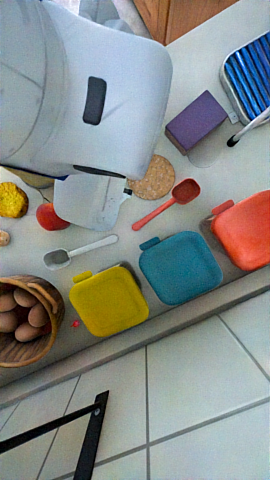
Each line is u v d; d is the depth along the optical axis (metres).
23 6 0.064
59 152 0.094
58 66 0.078
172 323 0.332
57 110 0.085
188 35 0.303
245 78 0.299
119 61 0.079
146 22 0.937
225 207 0.247
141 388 0.246
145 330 0.353
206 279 0.254
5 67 0.064
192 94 0.317
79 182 0.164
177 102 0.319
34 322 0.344
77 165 0.099
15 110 0.073
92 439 0.211
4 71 0.064
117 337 0.379
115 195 0.210
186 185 0.331
